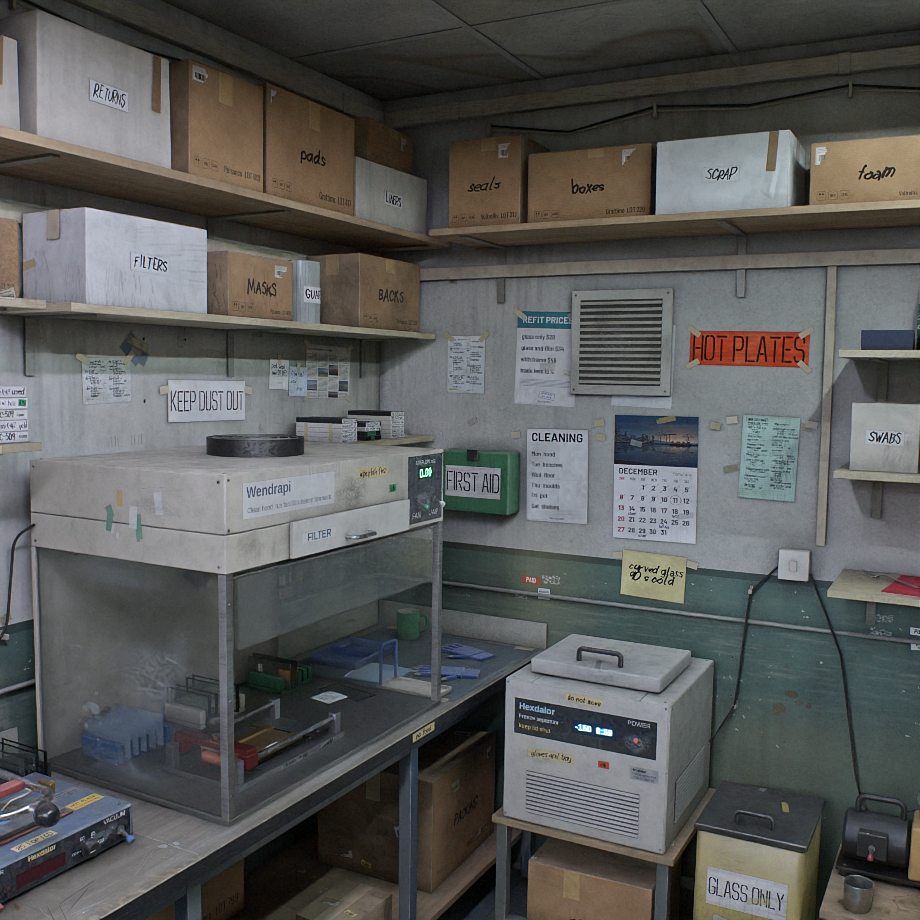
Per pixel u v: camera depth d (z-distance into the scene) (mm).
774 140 2452
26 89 1803
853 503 2672
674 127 2838
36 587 2095
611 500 3010
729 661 2867
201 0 2407
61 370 2210
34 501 2076
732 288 2791
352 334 2931
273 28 2606
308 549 2031
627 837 2511
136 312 2090
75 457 2139
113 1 2239
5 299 1803
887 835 2378
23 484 2136
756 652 2827
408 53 2805
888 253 2569
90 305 1980
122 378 2370
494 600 3229
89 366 2279
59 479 2032
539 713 2609
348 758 2222
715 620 2879
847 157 2374
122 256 2067
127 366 2382
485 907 3012
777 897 2354
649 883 2595
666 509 2924
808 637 2753
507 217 2856
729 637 2862
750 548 2816
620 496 2990
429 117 3190
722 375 2822
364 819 2876
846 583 2495
